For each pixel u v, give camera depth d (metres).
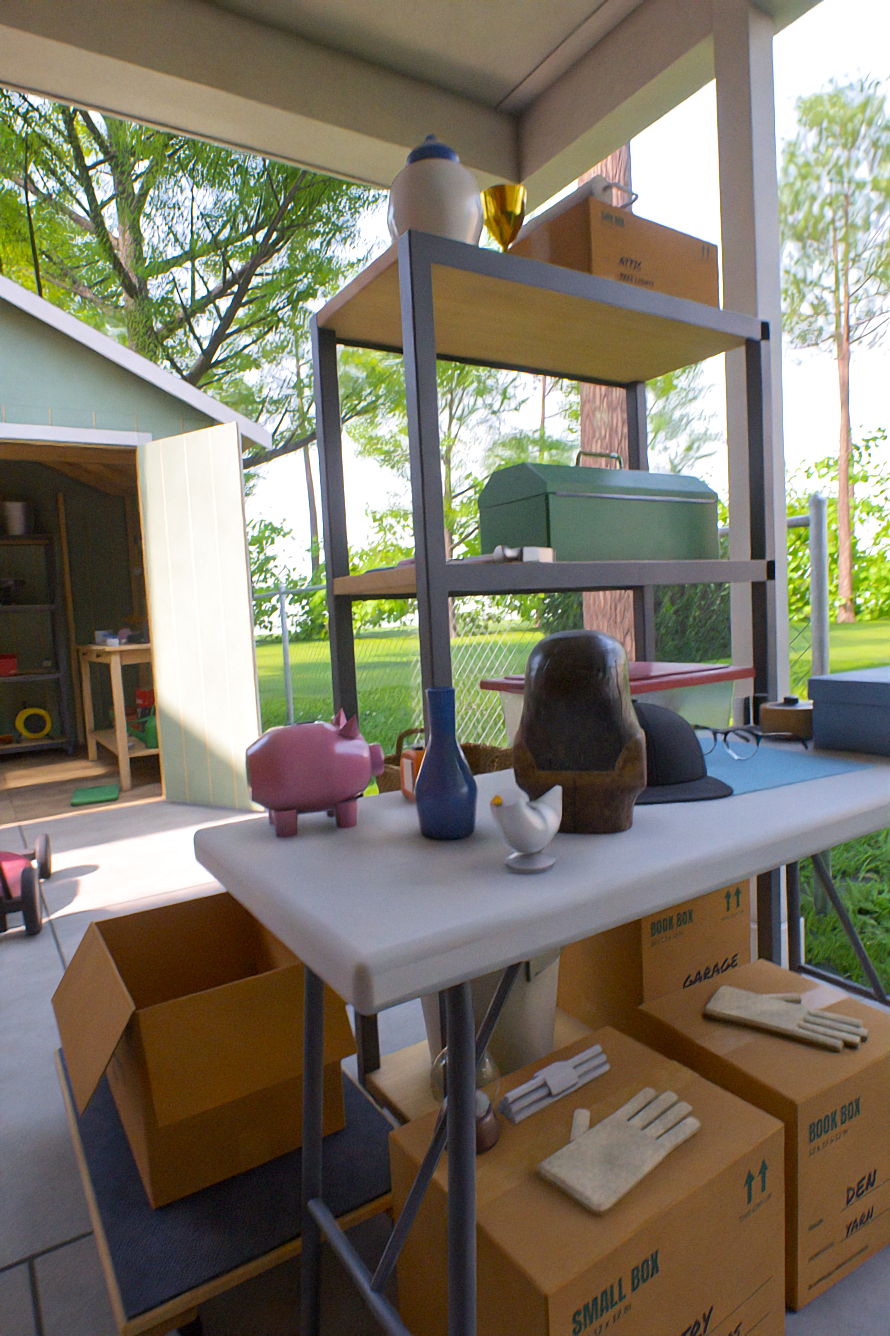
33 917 2.427
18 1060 1.762
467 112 2.397
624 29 2.092
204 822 3.833
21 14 1.739
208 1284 0.977
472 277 1.168
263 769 0.851
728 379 1.910
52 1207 1.300
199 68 1.957
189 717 4.143
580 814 0.813
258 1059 1.115
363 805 0.990
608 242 1.329
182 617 4.097
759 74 1.801
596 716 0.780
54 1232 1.244
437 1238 0.914
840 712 1.166
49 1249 1.211
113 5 1.842
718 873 0.744
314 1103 0.947
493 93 2.381
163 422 4.293
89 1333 1.058
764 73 1.811
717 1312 0.908
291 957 1.411
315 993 0.937
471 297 1.243
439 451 1.103
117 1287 0.978
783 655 1.931
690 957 1.482
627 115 2.179
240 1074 1.095
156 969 1.488
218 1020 1.120
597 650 0.791
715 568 1.437
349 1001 0.556
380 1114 1.296
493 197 1.307
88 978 1.286
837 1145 1.058
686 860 0.725
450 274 1.154
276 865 0.764
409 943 0.569
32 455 5.158
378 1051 1.460
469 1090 0.661
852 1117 1.071
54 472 6.478
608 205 1.326
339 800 0.884
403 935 0.582
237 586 3.871
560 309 1.313
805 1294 1.041
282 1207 1.097
